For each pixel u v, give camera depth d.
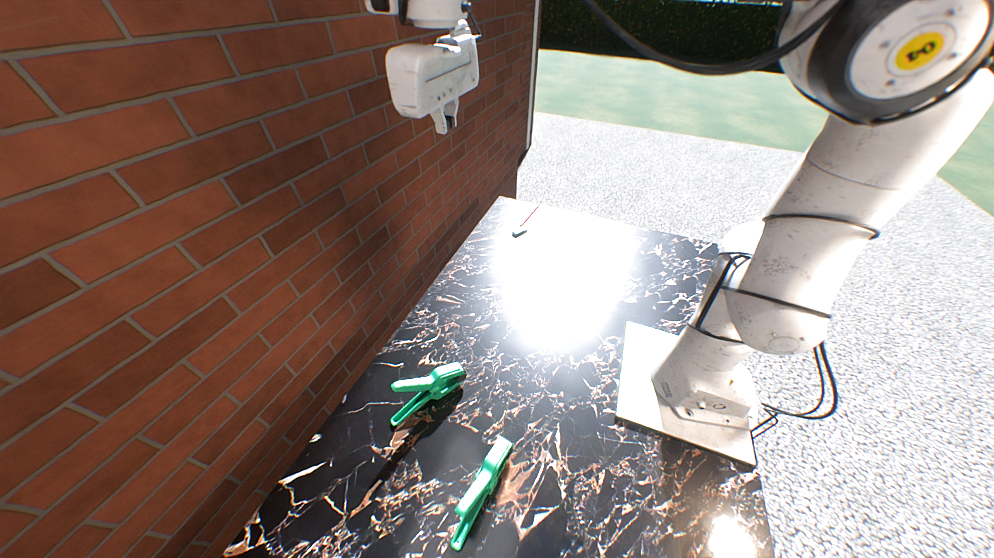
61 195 0.391
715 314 0.576
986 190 3.336
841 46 0.256
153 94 0.441
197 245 0.535
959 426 1.524
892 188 0.336
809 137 4.311
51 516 0.459
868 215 0.359
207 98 0.496
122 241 0.450
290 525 0.540
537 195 2.953
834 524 1.232
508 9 1.367
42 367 0.413
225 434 0.671
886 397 1.618
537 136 4.004
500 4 1.289
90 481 0.488
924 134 0.304
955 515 1.268
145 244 0.474
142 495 0.558
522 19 1.531
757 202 2.992
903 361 1.776
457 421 0.671
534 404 0.703
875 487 1.327
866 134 0.326
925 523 1.245
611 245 1.124
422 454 0.624
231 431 0.682
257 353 0.690
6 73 0.337
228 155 0.542
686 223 2.698
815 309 0.405
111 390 0.482
